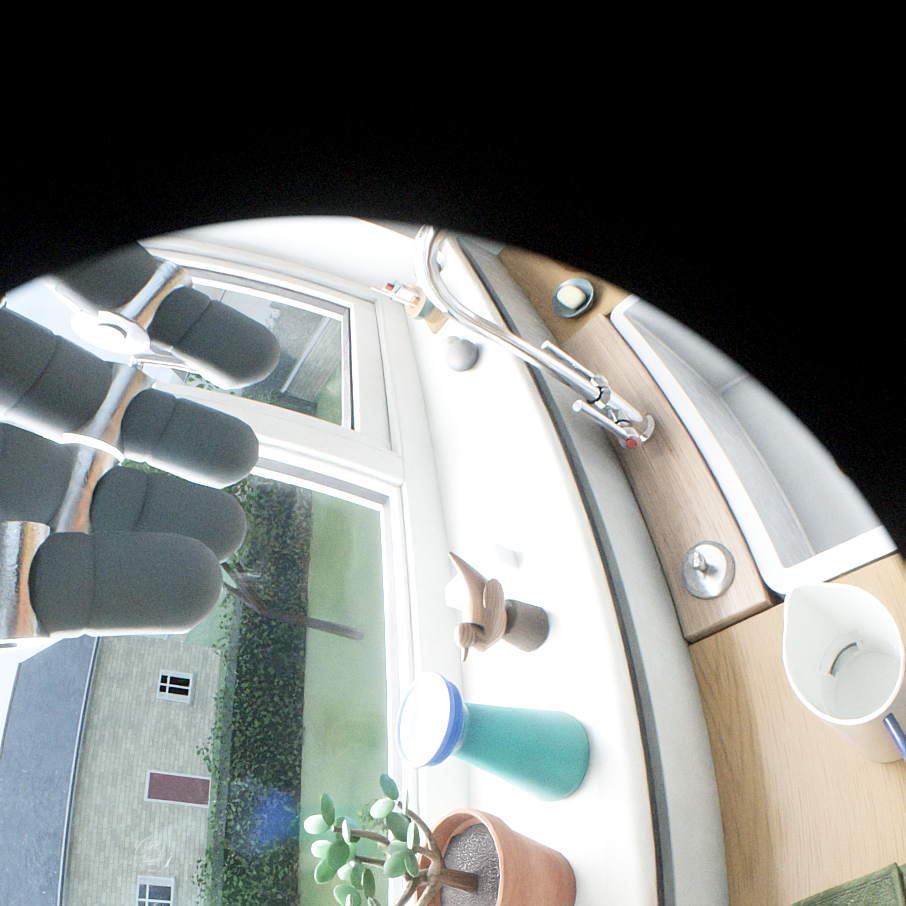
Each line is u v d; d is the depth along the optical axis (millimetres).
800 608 275
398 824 366
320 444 574
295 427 564
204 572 62
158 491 72
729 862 438
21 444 53
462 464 591
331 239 591
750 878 416
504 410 507
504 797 523
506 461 513
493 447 532
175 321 60
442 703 387
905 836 271
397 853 378
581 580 429
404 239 579
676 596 472
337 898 390
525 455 483
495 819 406
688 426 413
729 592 410
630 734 395
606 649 410
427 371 666
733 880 433
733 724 432
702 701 465
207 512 77
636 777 390
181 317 60
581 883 430
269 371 76
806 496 445
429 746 399
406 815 435
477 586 448
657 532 482
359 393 648
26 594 53
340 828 383
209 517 77
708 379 503
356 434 625
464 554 591
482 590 448
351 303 711
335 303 712
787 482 467
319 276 671
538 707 484
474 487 570
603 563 487
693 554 419
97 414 68
